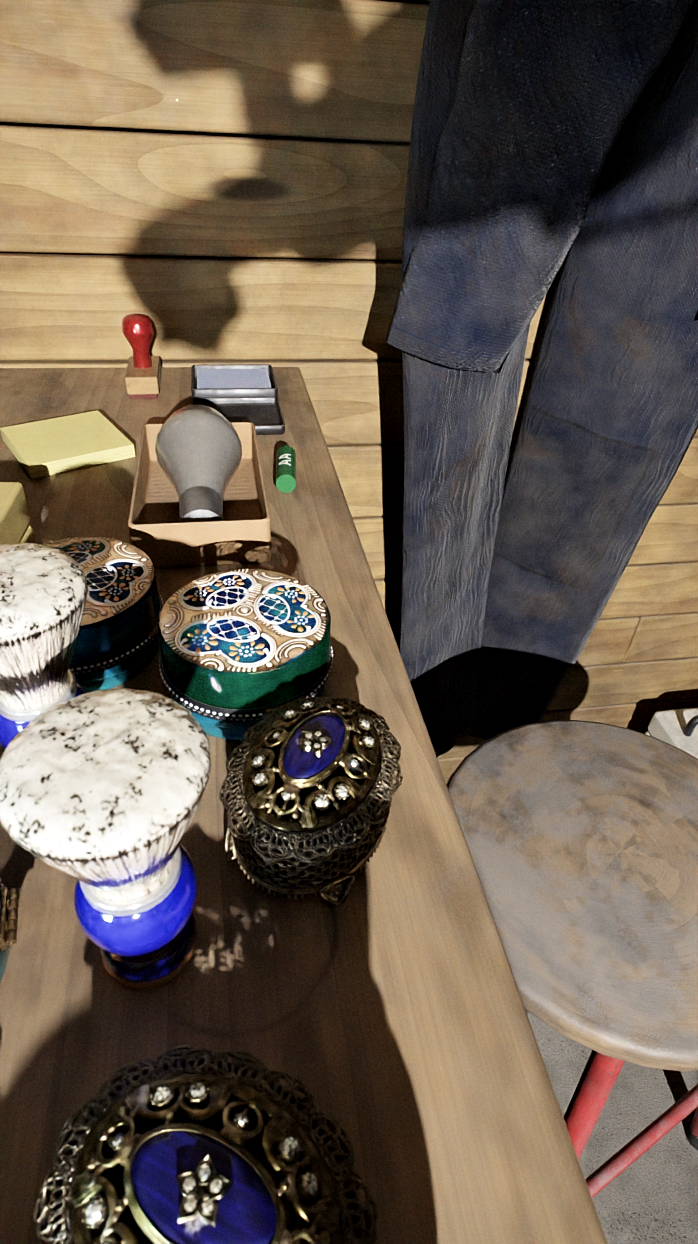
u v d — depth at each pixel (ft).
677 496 2.970
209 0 1.745
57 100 1.814
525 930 1.685
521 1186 0.609
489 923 0.800
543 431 2.527
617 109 1.584
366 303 2.261
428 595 2.627
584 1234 0.586
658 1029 1.521
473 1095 0.662
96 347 2.204
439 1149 0.627
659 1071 2.934
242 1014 0.709
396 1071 0.675
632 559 3.150
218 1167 0.486
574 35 1.516
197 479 1.380
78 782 0.529
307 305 2.234
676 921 1.724
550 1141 0.636
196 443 1.417
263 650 0.937
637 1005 1.559
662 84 1.816
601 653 3.506
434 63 1.578
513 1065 0.684
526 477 2.661
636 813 1.978
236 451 1.488
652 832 1.930
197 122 1.893
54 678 0.795
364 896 0.818
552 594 2.935
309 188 2.035
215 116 1.892
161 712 0.595
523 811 1.964
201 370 2.091
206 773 0.569
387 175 2.048
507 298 1.818
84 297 2.110
